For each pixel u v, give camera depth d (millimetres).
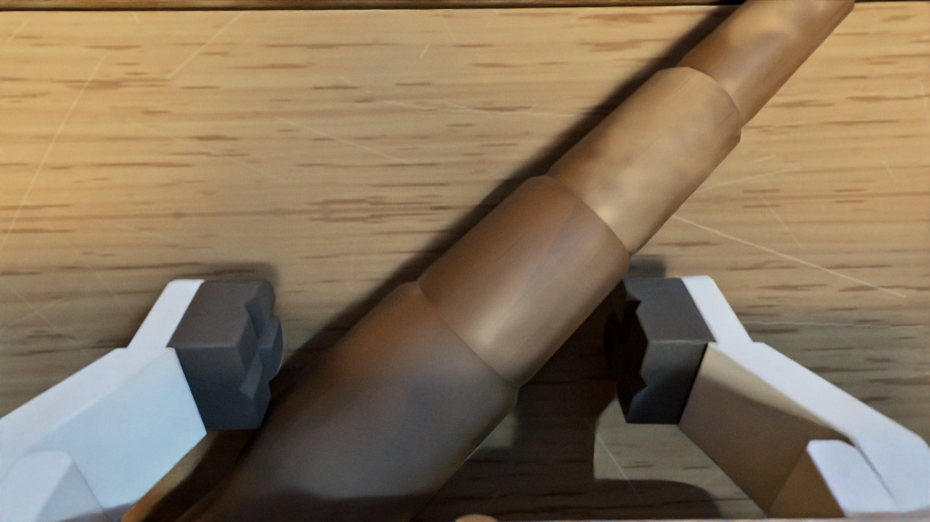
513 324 80
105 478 74
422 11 100
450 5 104
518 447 109
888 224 109
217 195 102
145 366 74
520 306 80
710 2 106
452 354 79
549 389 109
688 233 107
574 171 84
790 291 109
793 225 108
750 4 87
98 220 101
